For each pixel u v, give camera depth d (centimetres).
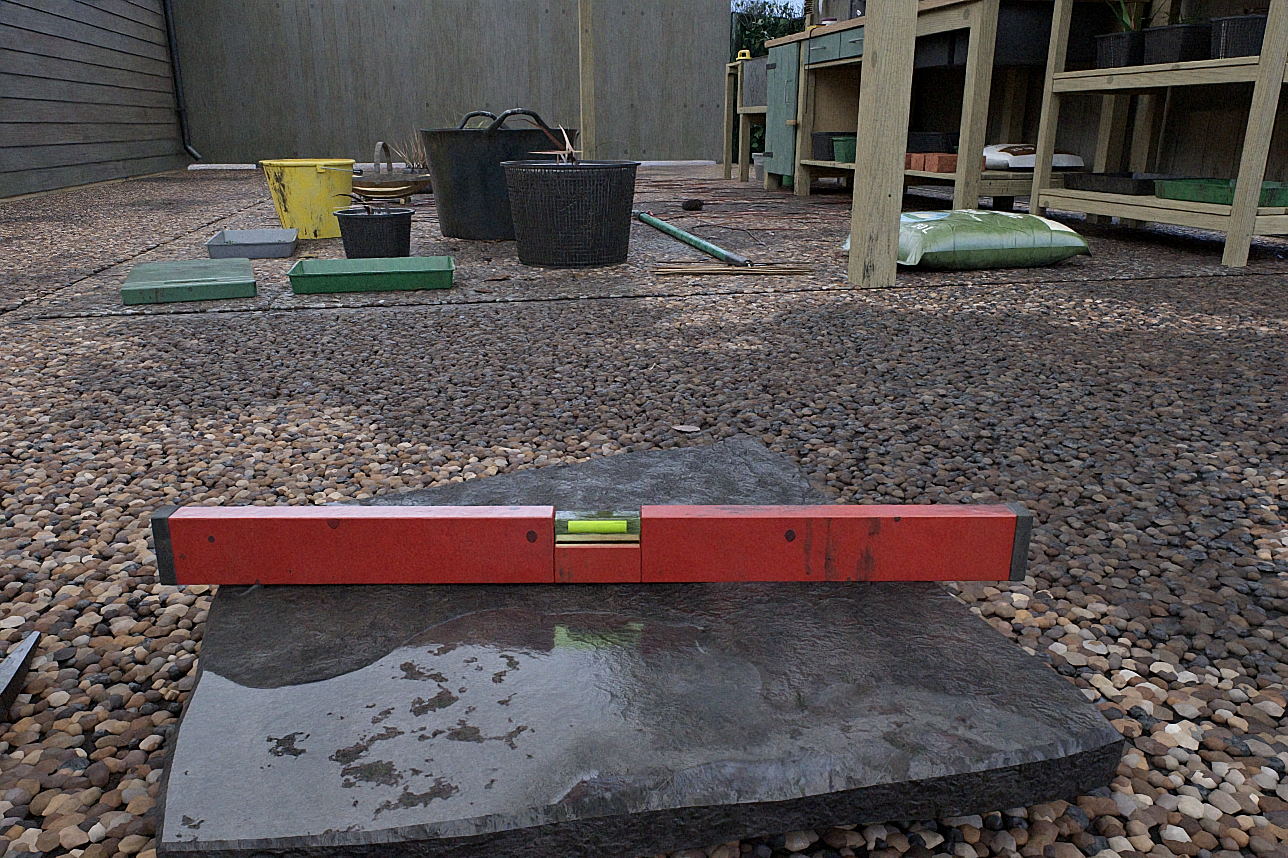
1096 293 223.1
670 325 188.3
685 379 147.7
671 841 46.0
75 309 204.3
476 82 905.1
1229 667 69.4
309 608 62.5
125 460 112.6
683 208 442.2
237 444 118.2
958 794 48.0
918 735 49.7
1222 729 62.0
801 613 61.8
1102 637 73.3
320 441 118.8
